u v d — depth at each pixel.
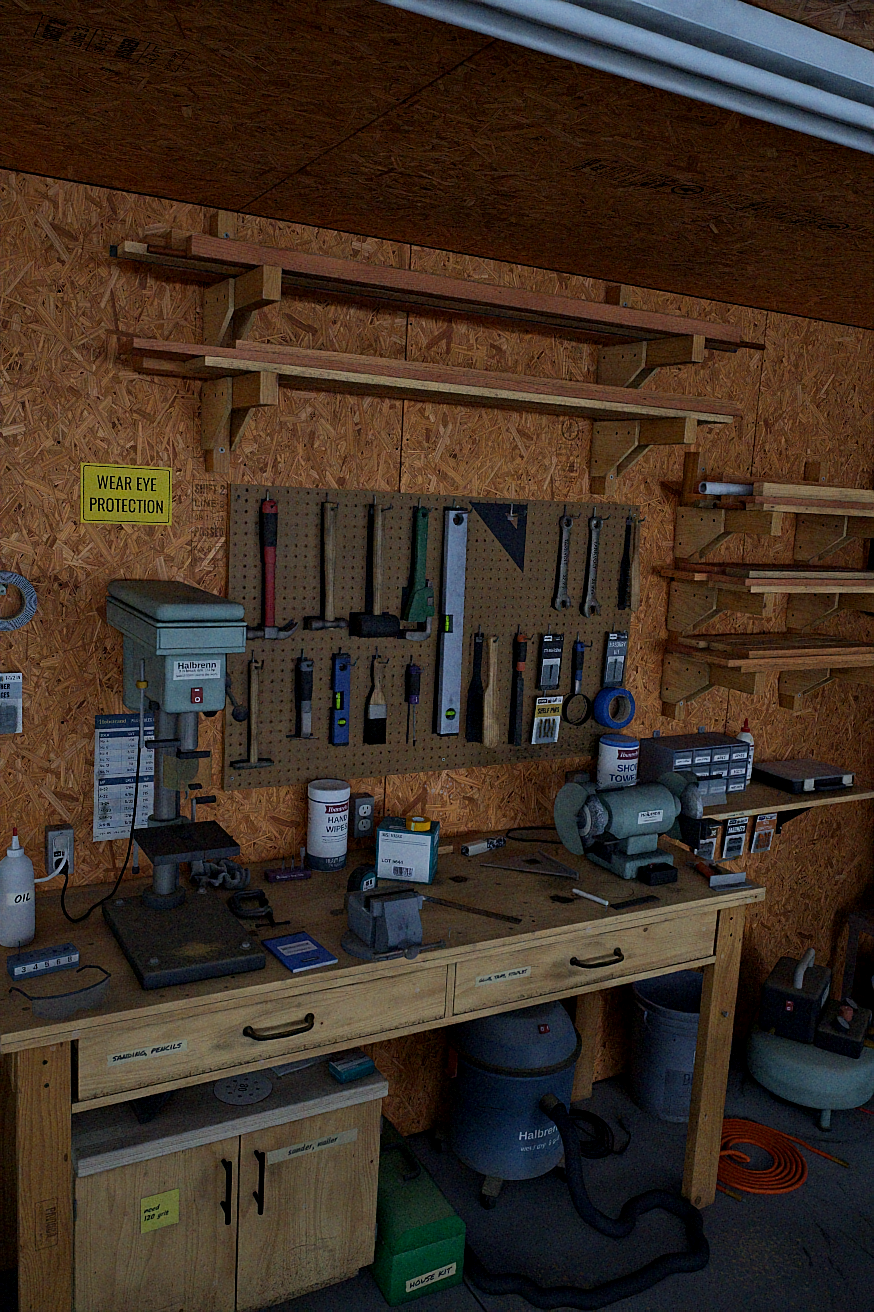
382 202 2.168
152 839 2.026
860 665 3.033
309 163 1.939
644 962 2.473
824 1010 3.236
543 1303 2.343
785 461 3.240
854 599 3.133
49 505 2.210
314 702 2.561
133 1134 2.023
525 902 2.415
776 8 1.238
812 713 3.494
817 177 1.854
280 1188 2.193
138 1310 2.077
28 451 2.173
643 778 3.126
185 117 1.723
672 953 2.514
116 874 2.415
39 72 1.562
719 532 2.906
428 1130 3.017
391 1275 2.327
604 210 2.138
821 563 3.395
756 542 3.237
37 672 2.255
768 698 3.378
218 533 2.399
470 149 1.805
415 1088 2.941
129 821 2.407
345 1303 2.345
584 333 2.603
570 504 2.838
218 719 2.474
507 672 2.828
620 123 1.642
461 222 2.293
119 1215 2.023
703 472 3.000
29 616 2.176
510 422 2.731
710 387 3.043
